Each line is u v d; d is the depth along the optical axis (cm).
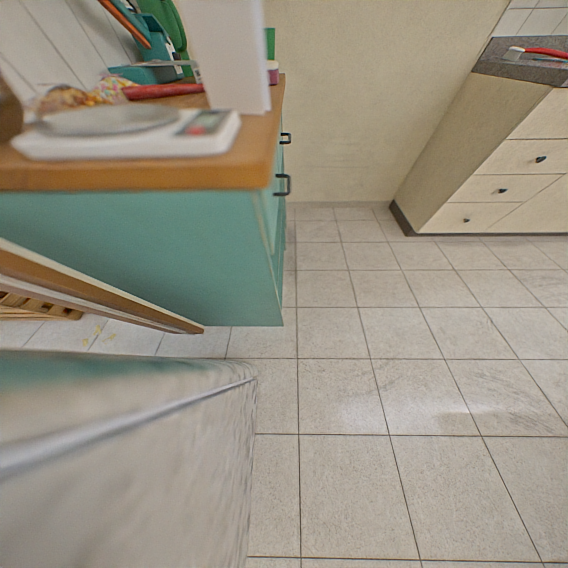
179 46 59.5
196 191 21.1
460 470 63.8
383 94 96.3
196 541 26.5
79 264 36.8
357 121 107.0
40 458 12.1
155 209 23.6
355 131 111.6
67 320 98.5
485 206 105.7
